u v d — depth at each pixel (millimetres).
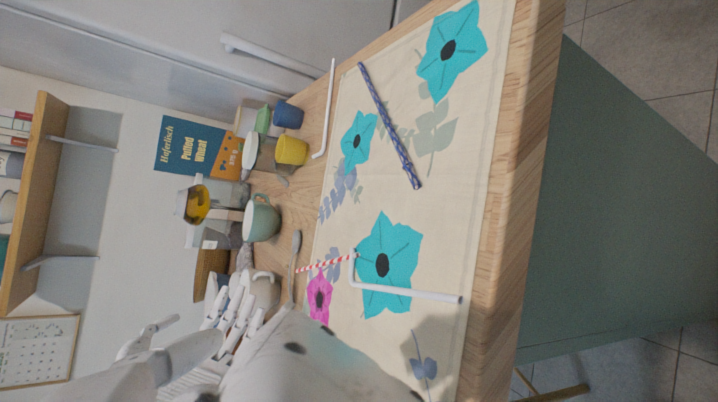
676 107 821
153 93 939
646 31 902
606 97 338
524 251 222
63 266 1020
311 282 455
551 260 299
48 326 1004
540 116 221
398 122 328
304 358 74
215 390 68
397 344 276
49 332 1006
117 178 1079
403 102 326
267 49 627
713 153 751
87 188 1039
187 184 1190
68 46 652
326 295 408
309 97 596
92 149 1039
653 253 445
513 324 220
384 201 328
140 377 83
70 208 1020
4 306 816
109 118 1057
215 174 1116
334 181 441
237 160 1147
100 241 1065
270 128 689
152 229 1141
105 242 1073
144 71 739
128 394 75
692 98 797
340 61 777
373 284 312
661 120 428
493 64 233
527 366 1044
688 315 563
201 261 1200
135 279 1124
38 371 998
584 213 328
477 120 238
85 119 1025
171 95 928
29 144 821
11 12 532
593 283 350
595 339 362
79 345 1054
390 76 355
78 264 1039
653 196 431
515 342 223
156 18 576
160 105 1096
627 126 371
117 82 879
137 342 327
